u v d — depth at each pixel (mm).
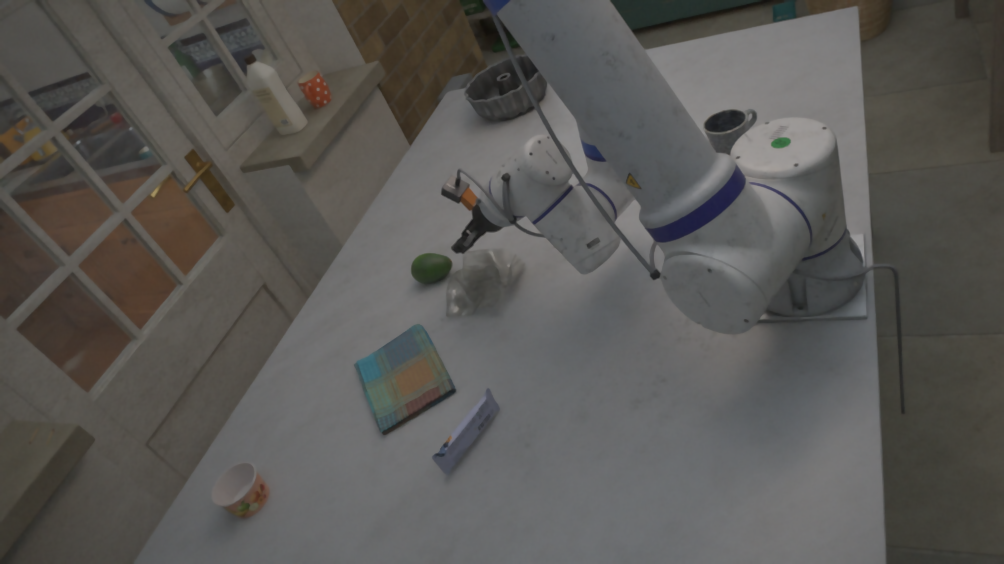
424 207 1966
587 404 1247
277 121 2189
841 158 1471
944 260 2180
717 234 986
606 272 1485
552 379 1321
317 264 2401
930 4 3263
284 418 1527
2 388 1554
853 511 943
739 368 1182
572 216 1263
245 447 1505
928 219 2324
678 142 964
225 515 1378
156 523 1655
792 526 959
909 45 3080
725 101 1793
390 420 1380
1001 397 1801
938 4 3232
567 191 1270
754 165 1080
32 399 1609
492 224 1389
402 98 2608
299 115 2188
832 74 1705
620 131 961
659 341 1292
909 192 2444
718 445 1092
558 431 1228
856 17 1856
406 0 2666
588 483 1129
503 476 1201
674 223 993
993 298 2018
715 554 971
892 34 3191
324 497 1317
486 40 5024
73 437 1439
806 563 918
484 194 1346
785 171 1046
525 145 1229
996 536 1574
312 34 2430
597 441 1182
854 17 1860
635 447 1146
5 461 1448
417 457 1304
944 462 1737
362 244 1945
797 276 1168
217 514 1388
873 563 887
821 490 981
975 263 2129
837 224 1121
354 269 1866
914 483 1728
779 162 1063
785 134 1108
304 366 1637
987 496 1642
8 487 1375
